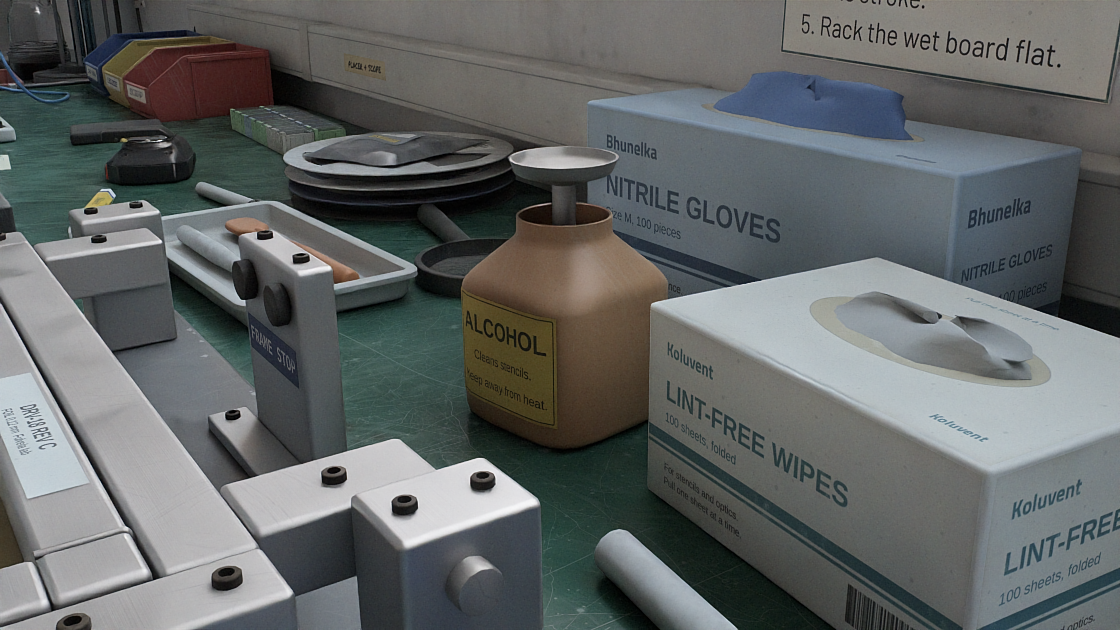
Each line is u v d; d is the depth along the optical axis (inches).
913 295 15.55
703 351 14.47
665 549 14.86
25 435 11.55
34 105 53.18
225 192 33.37
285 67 50.88
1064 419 11.65
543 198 33.91
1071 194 18.55
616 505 16.00
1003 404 12.03
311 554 10.12
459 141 33.98
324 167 31.59
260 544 9.81
